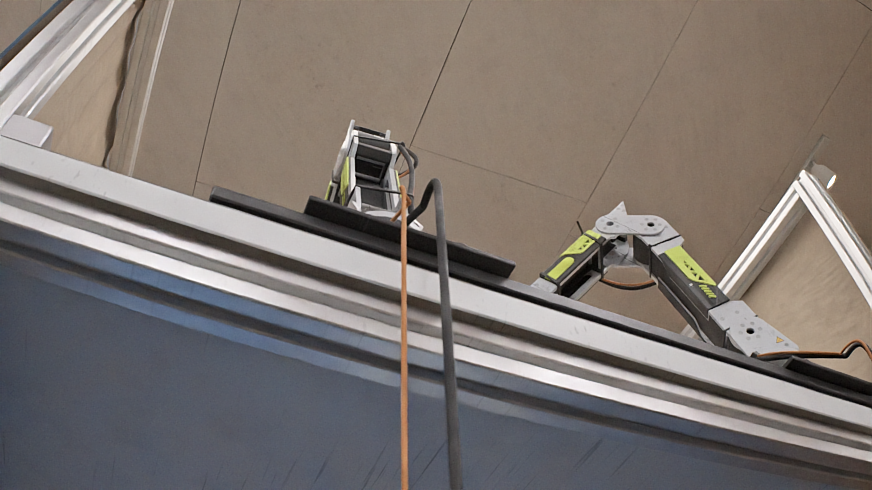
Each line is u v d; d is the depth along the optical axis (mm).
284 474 716
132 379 631
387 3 2066
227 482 726
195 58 2148
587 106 2276
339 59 2171
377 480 722
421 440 683
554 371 604
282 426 669
